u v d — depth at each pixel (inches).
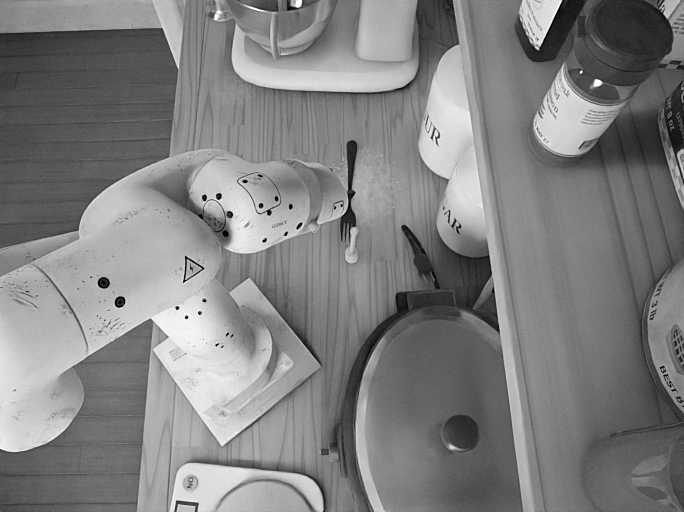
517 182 14.57
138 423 66.02
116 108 82.57
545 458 12.05
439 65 31.73
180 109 39.56
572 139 13.52
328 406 32.12
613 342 13.02
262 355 29.83
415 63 39.93
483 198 14.99
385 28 37.07
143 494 30.23
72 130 81.08
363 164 38.07
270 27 34.89
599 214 14.26
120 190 17.81
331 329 33.80
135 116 82.07
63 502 62.64
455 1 17.47
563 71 12.52
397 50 38.84
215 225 19.14
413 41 40.48
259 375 29.44
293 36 35.93
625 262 13.77
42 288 14.25
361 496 24.04
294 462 30.97
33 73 84.85
